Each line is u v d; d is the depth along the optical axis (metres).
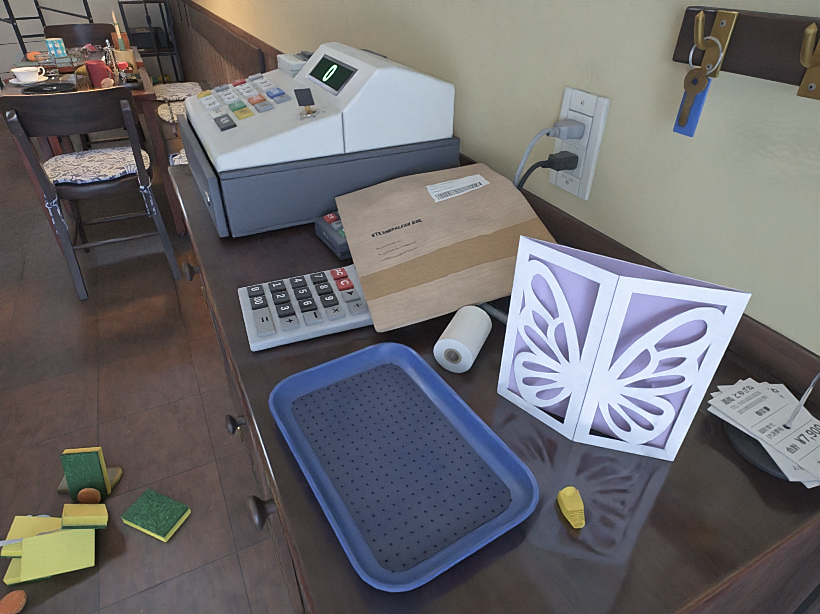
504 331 0.527
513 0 0.666
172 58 5.153
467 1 0.752
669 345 0.349
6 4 3.340
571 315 0.360
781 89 0.415
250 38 2.045
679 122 0.465
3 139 3.901
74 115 1.827
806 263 0.431
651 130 0.531
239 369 0.475
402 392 0.446
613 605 0.307
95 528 1.207
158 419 1.605
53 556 1.173
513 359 0.426
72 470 1.332
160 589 1.180
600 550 0.335
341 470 0.378
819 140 0.400
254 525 0.445
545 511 0.358
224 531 1.299
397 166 0.732
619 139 0.570
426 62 0.898
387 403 0.435
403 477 0.374
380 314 0.515
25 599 1.146
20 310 2.076
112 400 1.670
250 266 0.629
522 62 0.680
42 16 4.406
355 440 0.402
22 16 4.549
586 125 0.598
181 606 1.150
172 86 3.381
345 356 0.466
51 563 1.165
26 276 2.290
